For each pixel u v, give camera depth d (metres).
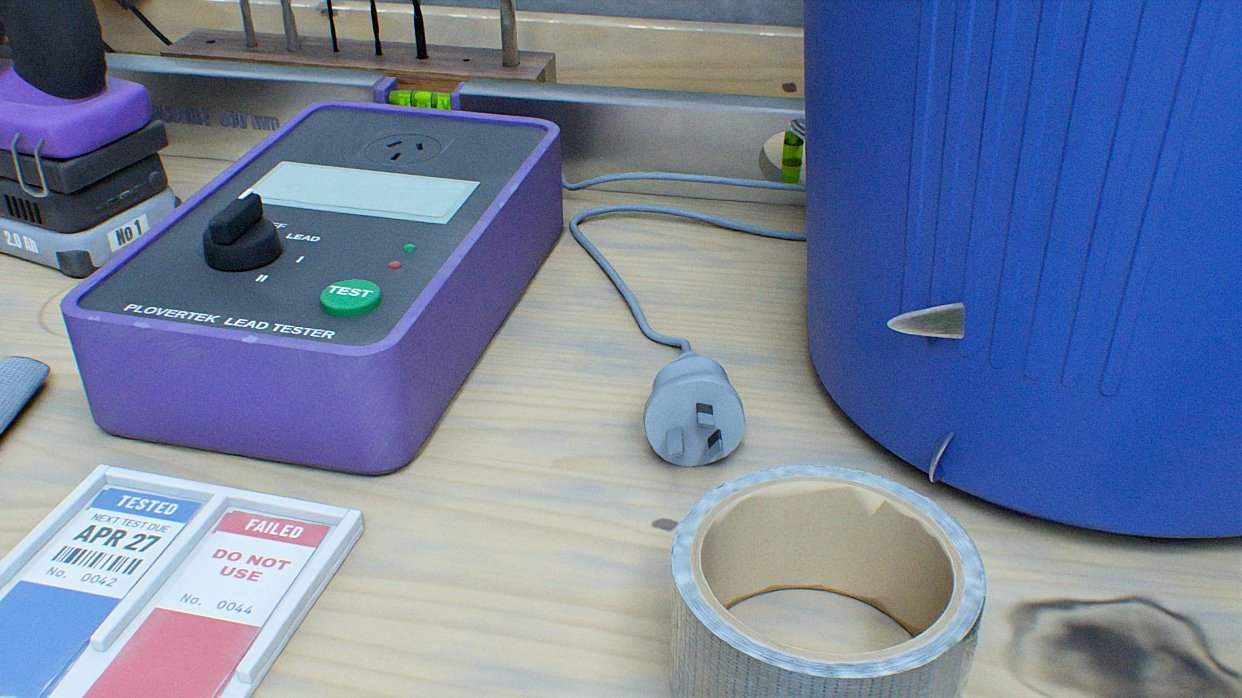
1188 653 0.410
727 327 0.586
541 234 0.628
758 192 0.694
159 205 0.663
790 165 0.689
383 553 0.456
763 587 0.433
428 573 0.446
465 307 0.532
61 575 0.441
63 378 0.557
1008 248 0.399
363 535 0.464
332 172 0.599
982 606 0.361
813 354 0.535
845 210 0.457
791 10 0.821
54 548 0.453
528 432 0.518
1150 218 0.370
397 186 0.585
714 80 0.833
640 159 0.699
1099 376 0.409
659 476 0.491
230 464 0.502
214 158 0.758
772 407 0.530
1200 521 0.437
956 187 0.402
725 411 0.485
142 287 0.508
